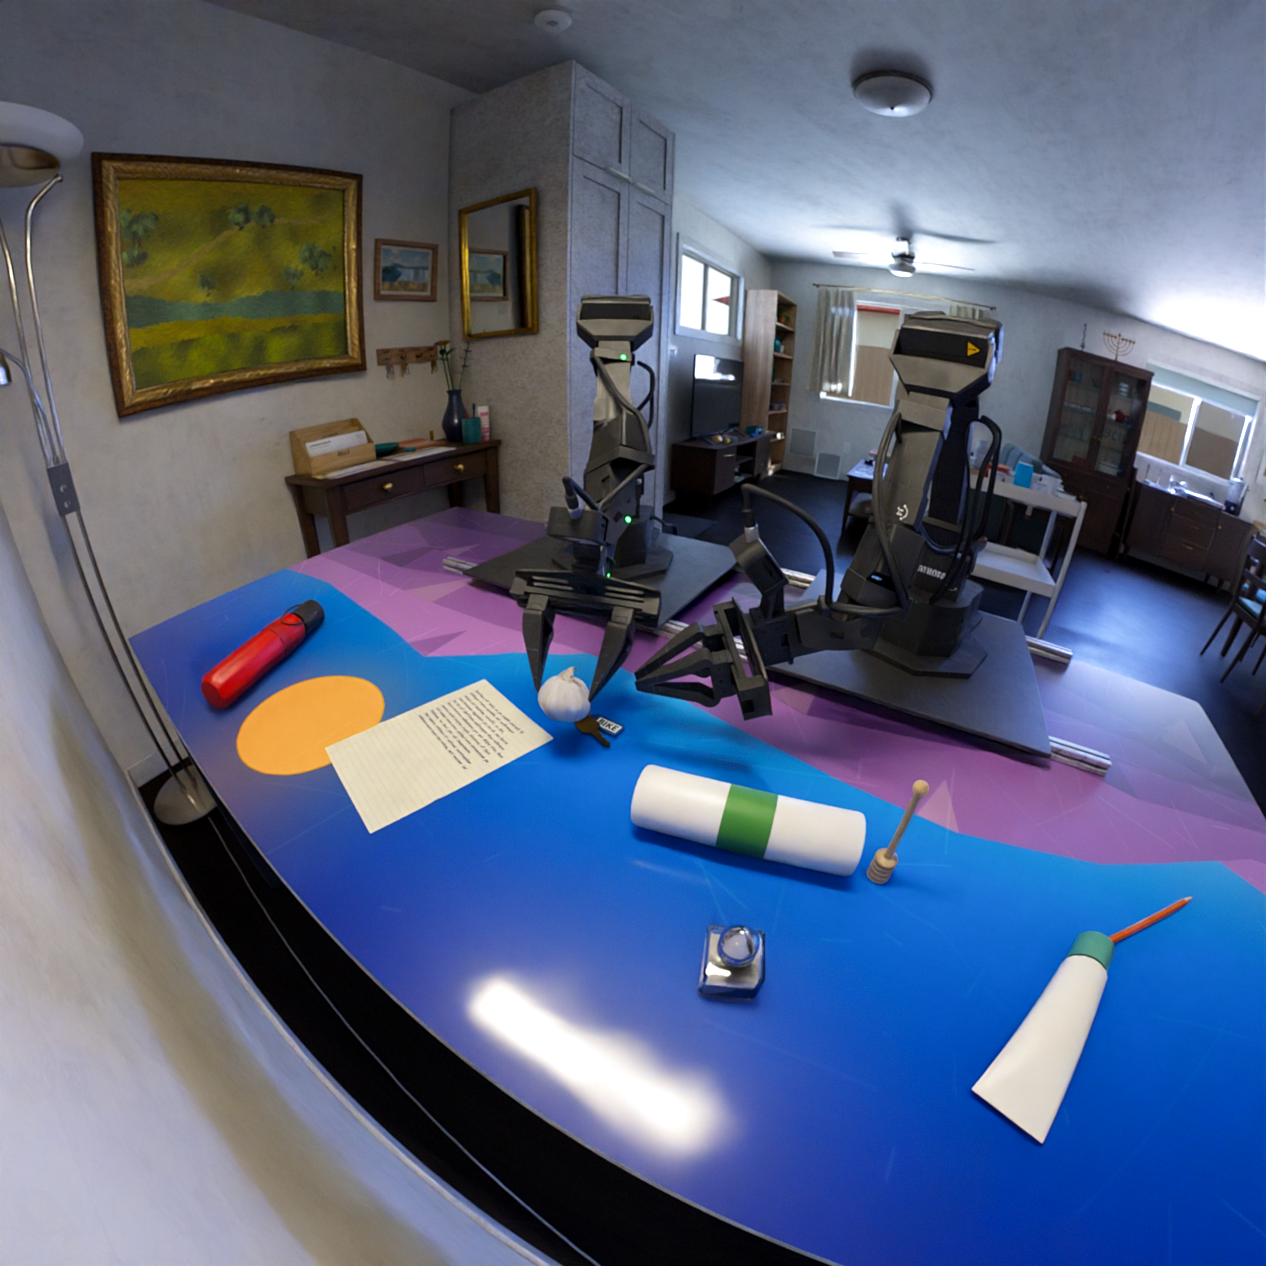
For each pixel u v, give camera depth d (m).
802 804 0.390
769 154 2.071
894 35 0.891
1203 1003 0.214
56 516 0.870
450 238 1.690
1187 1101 0.160
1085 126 0.993
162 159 0.703
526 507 2.106
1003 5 0.621
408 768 0.484
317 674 0.622
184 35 0.571
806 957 0.325
